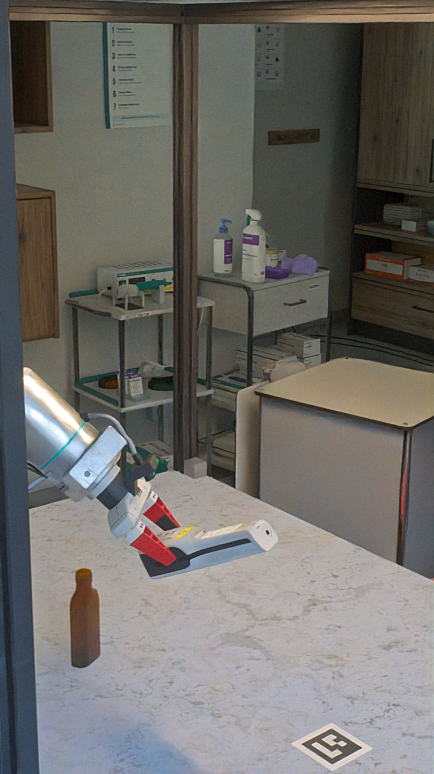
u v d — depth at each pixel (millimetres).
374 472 2728
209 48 4359
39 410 1607
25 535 647
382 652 1902
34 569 2186
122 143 4210
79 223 4172
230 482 4642
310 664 1863
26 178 3992
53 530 2359
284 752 1632
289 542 2314
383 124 6470
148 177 4318
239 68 4472
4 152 584
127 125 4198
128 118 4195
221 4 2278
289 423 2857
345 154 7008
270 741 1657
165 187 4379
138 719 1708
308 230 6958
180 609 2038
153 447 4377
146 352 4505
